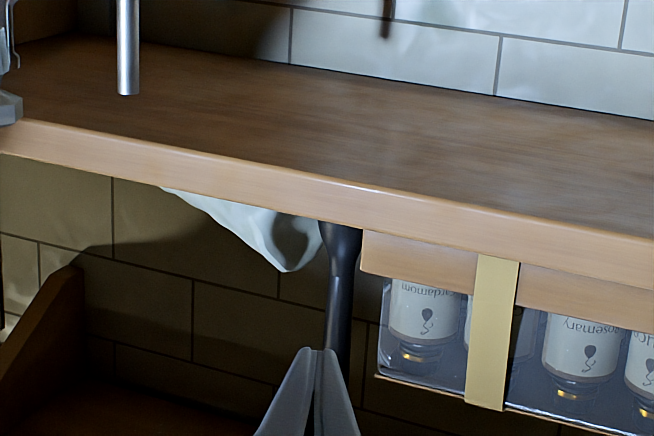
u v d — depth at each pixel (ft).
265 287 2.687
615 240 1.546
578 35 2.189
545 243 1.590
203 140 1.851
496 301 1.706
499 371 1.758
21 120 1.917
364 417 2.688
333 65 2.428
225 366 2.814
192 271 2.763
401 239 1.742
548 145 1.955
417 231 1.669
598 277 1.575
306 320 2.668
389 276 1.773
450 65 2.317
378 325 2.589
